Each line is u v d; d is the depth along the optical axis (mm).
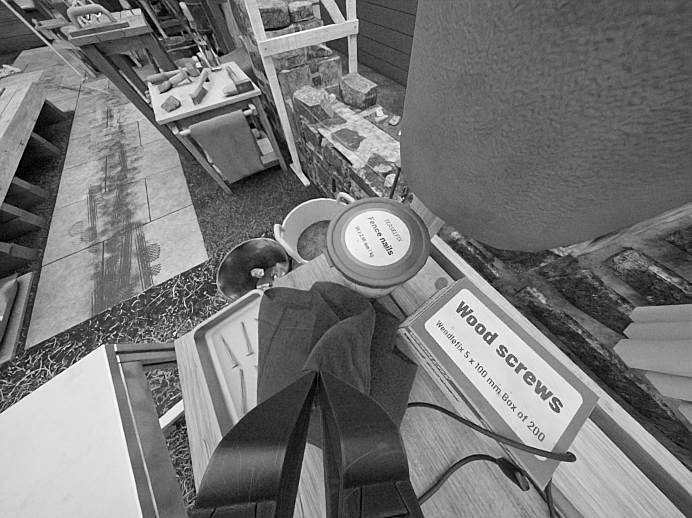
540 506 163
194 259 1072
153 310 937
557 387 145
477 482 172
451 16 64
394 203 202
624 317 258
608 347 304
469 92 72
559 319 332
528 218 89
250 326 241
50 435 247
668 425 278
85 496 219
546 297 344
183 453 674
